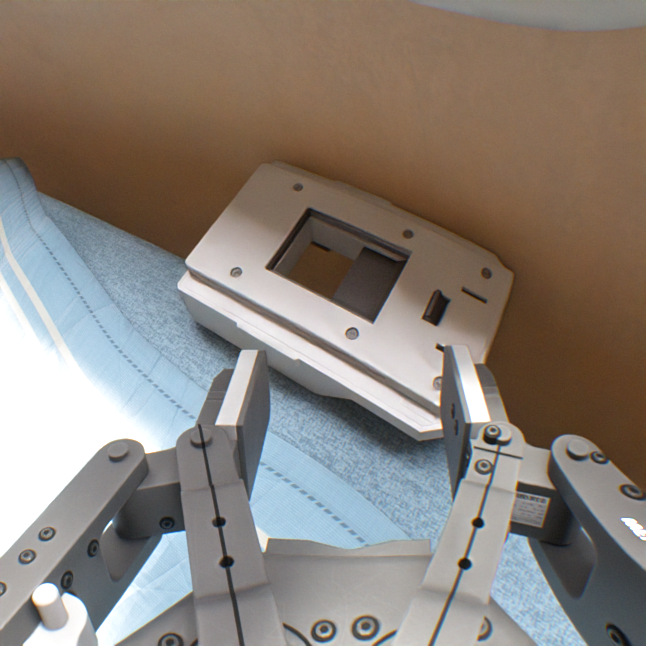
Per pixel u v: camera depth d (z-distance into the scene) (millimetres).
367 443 191
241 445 126
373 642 66
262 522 190
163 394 238
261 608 69
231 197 311
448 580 65
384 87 172
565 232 145
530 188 147
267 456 203
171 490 118
